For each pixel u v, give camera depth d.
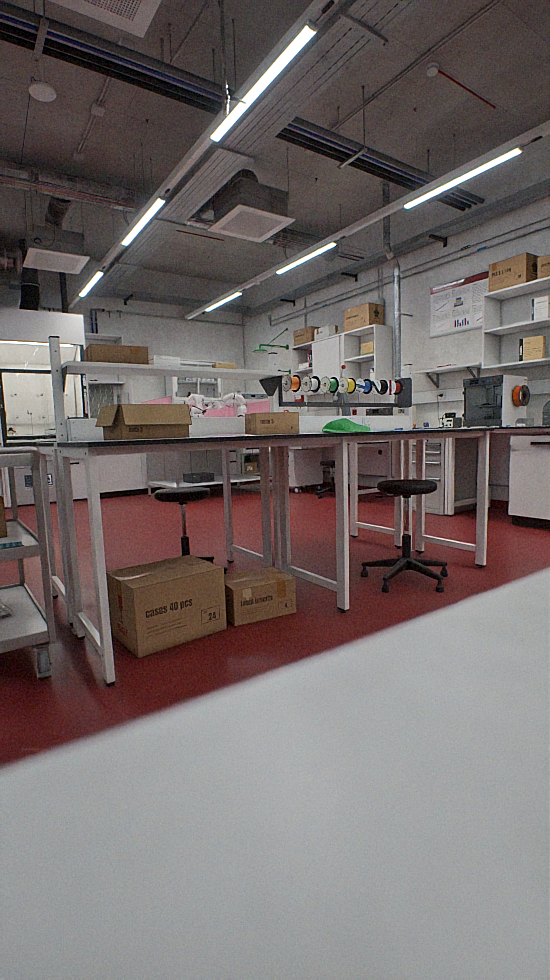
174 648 2.017
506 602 0.420
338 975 0.132
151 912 0.152
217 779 0.215
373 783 0.209
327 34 2.599
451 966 0.132
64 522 2.139
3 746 1.379
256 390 8.967
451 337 5.396
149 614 1.949
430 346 5.646
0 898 0.157
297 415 2.424
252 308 8.267
